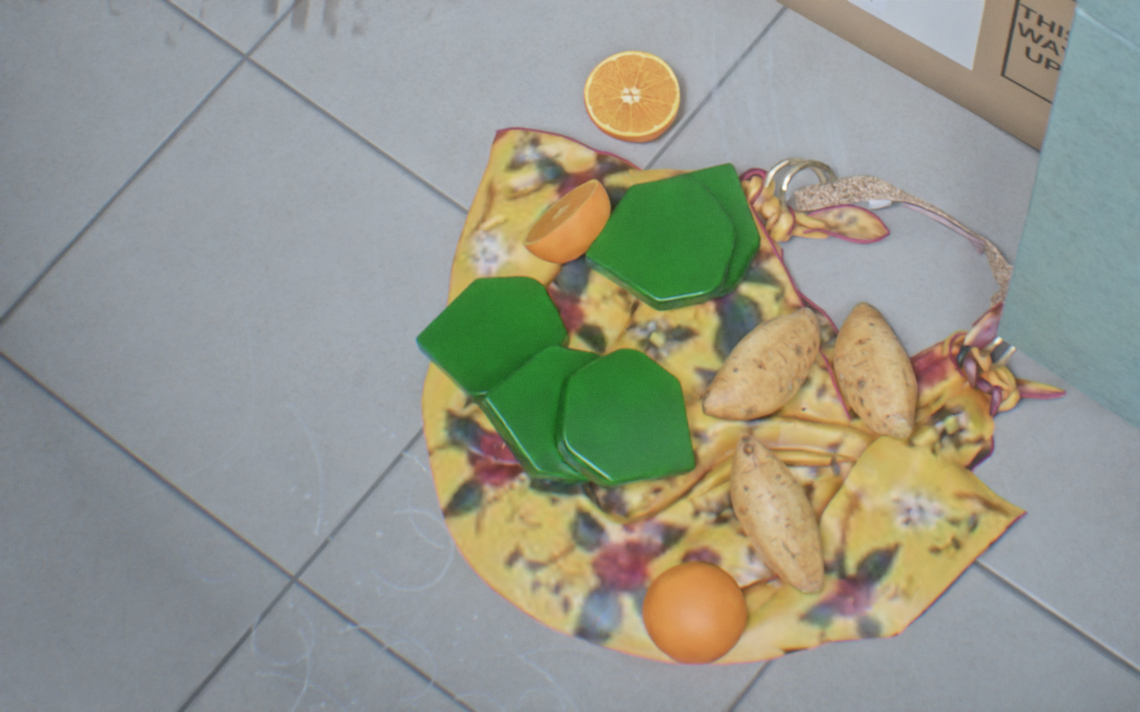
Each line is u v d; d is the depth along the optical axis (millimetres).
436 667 2189
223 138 2393
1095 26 1829
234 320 2318
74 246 2343
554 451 2222
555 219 2305
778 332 2257
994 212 2382
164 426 2274
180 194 2368
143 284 2330
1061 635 2215
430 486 2258
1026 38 2293
